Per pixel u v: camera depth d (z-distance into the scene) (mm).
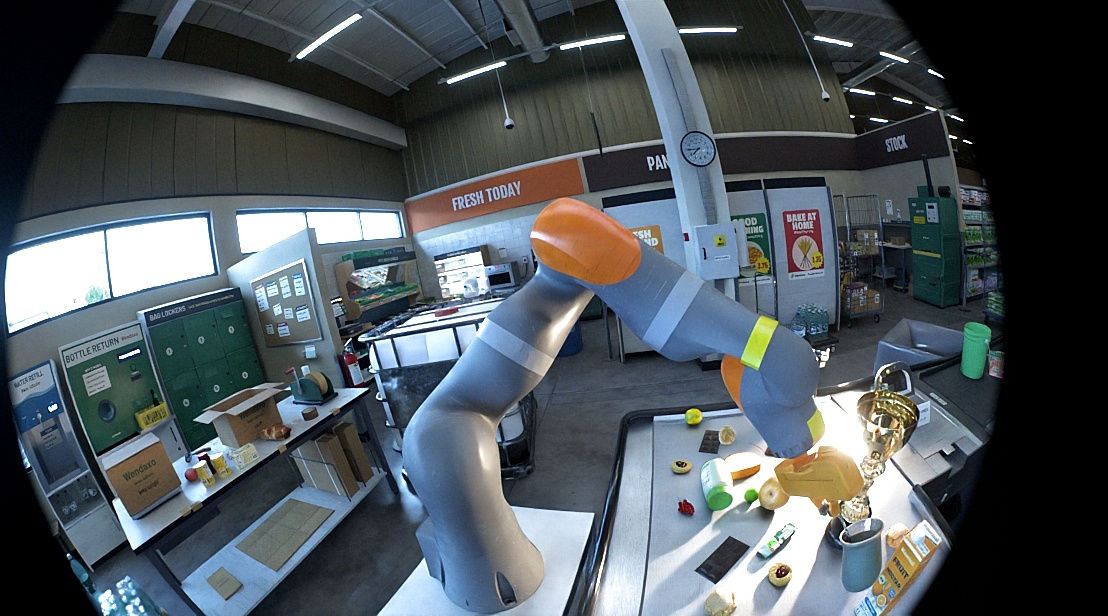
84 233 1496
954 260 1835
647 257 468
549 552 691
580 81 5808
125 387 1593
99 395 1322
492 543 545
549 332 539
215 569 1166
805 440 348
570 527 760
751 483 705
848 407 773
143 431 1567
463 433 517
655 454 979
